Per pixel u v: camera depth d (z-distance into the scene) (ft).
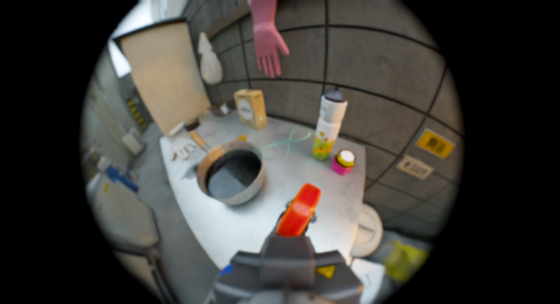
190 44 1.762
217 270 1.601
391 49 0.444
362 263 0.899
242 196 0.675
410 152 0.760
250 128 1.682
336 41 0.725
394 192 1.144
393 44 0.402
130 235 0.982
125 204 1.414
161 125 2.003
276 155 1.197
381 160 1.116
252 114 1.442
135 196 2.777
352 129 1.205
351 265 0.952
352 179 0.848
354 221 0.578
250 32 1.110
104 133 2.394
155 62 1.313
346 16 0.495
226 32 1.264
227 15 0.980
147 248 1.355
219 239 0.585
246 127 1.719
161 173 4.297
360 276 0.730
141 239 1.260
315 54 0.939
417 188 0.792
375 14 0.326
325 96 0.705
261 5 0.633
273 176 0.997
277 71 1.163
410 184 0.878
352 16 0.465
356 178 0.846
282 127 1.612
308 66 1.077
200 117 2.314
